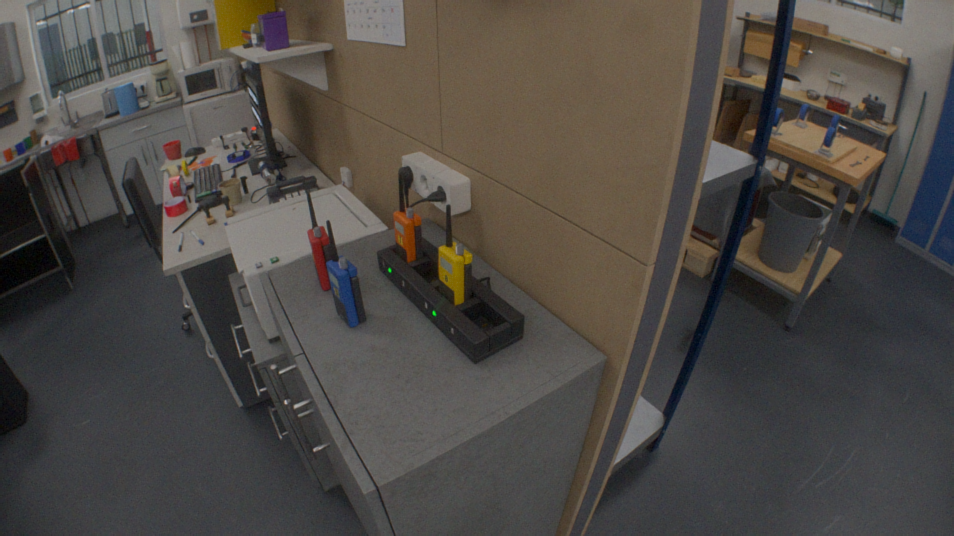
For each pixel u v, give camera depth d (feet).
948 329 6.373
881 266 8.348
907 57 8.023
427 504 1.996
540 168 2.298
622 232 1.973
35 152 7.814
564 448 2.596
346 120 4.617
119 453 4.819
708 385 5.886
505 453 2.170
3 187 6.850
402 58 3.119
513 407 2.038
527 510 2.820
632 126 1.717
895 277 7.966
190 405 5.626
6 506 3.693
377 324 2.527
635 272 1.986
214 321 4.791
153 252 9.163
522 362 2.274
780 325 6.853
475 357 2.235
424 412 2.019
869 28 8.780
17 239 7.015
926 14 7.029
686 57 1.393
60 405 5.340
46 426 4.962
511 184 2.561
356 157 4.718
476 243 3.141
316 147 6.092
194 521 4.211
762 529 4.041
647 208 1.805
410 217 2.672
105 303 7.556
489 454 2.079
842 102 8.873
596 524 4.355
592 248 2.178
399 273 2.686
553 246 2.434
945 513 3.464
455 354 2.328
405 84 3.219
